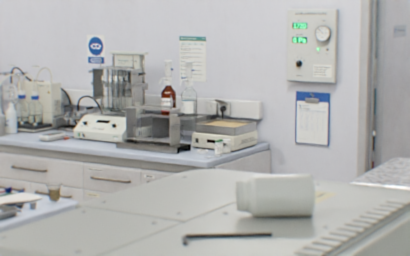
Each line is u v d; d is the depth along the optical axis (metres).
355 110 5.238
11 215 3.672
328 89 5.314
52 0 6.384
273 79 5.504
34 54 6.544
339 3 5.206
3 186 5.846
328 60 5.241
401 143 5.632
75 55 6.335
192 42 5.787
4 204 3.857
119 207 1.038
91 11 6.206
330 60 5.234
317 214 1.000
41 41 6.491
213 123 5.507
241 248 0.864
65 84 6.420
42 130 6.152
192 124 5.739
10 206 3.740
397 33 5.412
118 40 6.111
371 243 0.882
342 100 5.274
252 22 5.532
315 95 5.355
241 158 5.251
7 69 6.710
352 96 5.237
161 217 0.991
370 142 5.268
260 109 5.545
